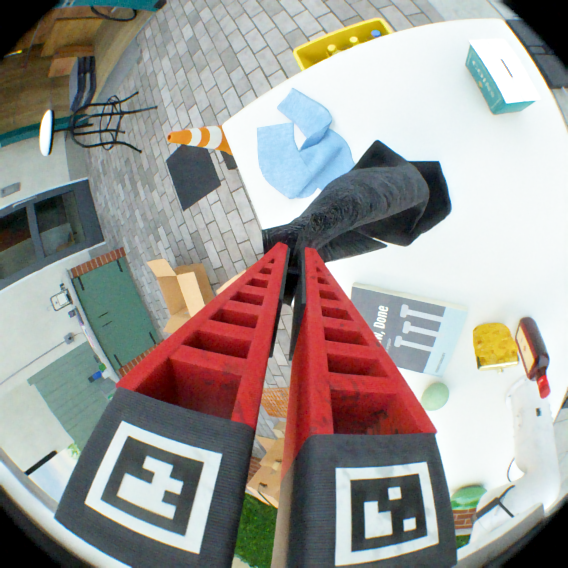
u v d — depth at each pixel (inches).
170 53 47.57
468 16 13.05
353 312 2.16
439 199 12.63
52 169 82.85
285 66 37.66
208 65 44.87
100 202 100.29
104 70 64.49
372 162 13.85
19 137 52.55
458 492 18.55
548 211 8.54
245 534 71.20
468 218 12.41
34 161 72.33
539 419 8.37
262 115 16.71
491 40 4.07
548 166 7.35
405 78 10.58
